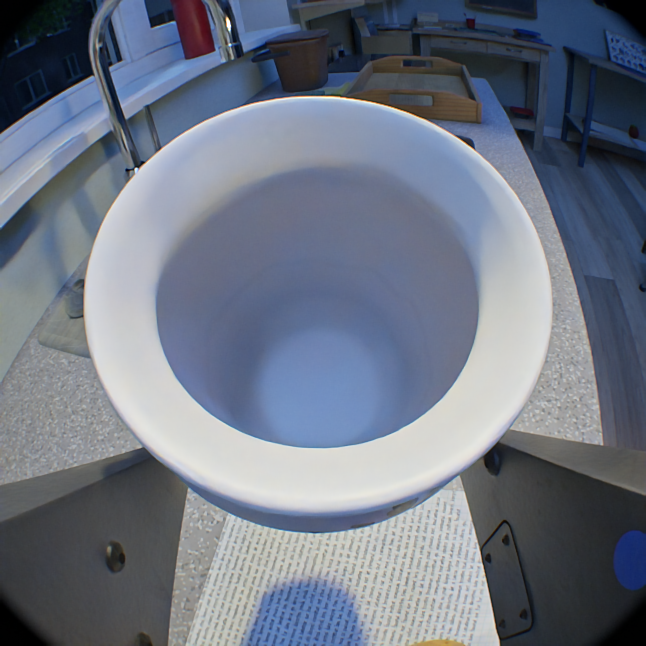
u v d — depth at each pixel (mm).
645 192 2009
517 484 57
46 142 456
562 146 2486
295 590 203
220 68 731
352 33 1850
